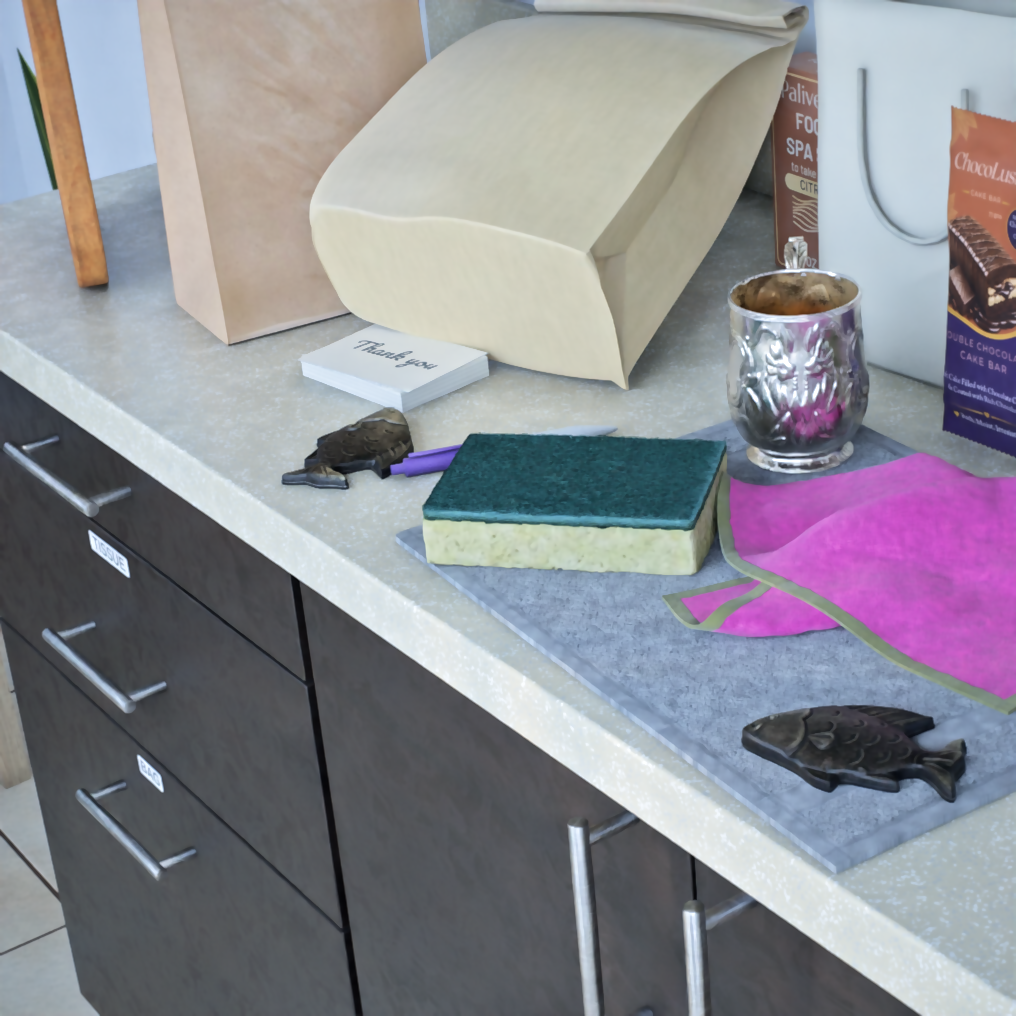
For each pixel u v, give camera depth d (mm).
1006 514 1159
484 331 1450
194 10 1471
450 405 1422
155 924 1909
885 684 1063
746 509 1214
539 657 1124
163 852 1825
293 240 1546
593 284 1356
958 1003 883
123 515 1643
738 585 1160
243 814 1633
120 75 2766
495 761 1254
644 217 1420
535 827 1238
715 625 1109
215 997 1833
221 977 1802
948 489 1163
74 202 1598
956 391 1289
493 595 1179
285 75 1508
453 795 1316
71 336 1595
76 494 1604
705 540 1195
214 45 1482
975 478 1178
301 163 1530
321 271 1563
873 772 985
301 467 1357
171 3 1465
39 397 1718
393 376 1435
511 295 1406
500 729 1236
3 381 1780
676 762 1026
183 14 1469
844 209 1390
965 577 1129
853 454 1295
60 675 1909
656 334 1500
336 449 1351
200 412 1448
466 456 1260
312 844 1535
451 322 1462
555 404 1409
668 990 1169
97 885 2022
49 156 2230
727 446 1320
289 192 1534
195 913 1805
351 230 1444
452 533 1203
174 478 1420
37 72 1556
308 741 1480
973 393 1279
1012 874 927
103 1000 2134
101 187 1914
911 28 1294
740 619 1108
